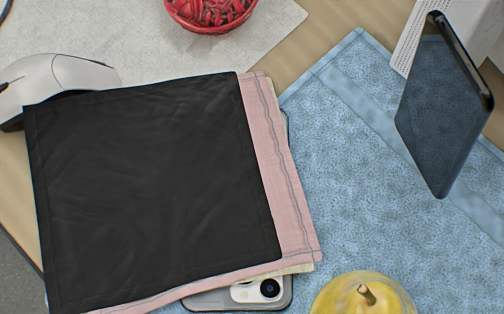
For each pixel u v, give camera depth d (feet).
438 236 1.987
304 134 2.092
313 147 2.078
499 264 1.960
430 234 1.989
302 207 1.973
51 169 2.058
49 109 2.042
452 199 2.023
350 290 1.675
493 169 2.053
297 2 2.256
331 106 2.122
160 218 1.974
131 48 2.197
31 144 2.062
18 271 4.886
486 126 2.112
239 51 2.194
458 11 1.858
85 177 2.047
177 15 2.144
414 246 1.978
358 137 2.088
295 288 1.940
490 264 1.961
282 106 2.122
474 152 2.071
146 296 1.912
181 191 1.984
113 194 2.028
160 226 1.966
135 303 1.916
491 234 1.989
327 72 2.159
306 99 2.130
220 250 1.919
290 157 2.020
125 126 2.099
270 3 2.251
